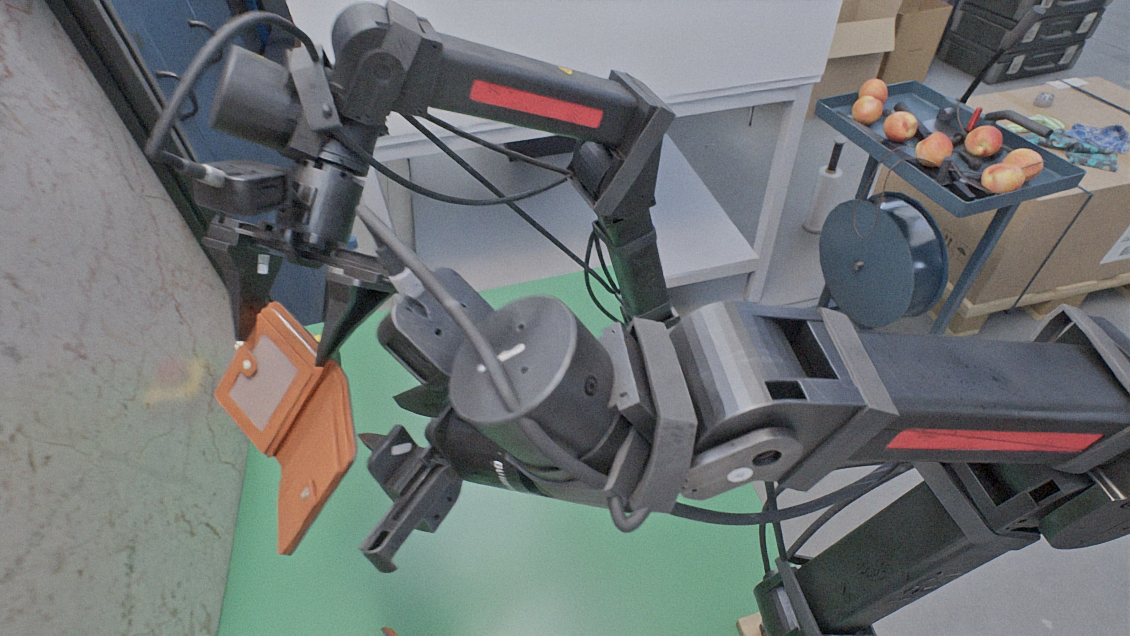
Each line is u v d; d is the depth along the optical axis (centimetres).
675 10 130.2
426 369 28.7
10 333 45.9
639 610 65.4
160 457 61.5
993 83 328.9
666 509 25.0
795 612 49.9
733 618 64.5
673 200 218.1
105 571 50.6
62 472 48.1
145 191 69.6
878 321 160.0
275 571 69.9
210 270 82.2
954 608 136.7
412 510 30.6
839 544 47.7
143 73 67.4
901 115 136.4
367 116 44.3
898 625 134.5
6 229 47.8
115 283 60.1
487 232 207.9
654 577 67.9
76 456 49.9
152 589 56.1
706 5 131.1
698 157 284.1
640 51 134.7
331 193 45.6
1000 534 37.6
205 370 74.8
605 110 52.5
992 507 37.1
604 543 71.0
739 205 254.5
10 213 48.6
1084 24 316.4
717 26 135.0
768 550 69.6
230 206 38.2
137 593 54.0
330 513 75.0
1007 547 38.9
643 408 23.8
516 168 238.0
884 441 27.4
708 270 191.4
